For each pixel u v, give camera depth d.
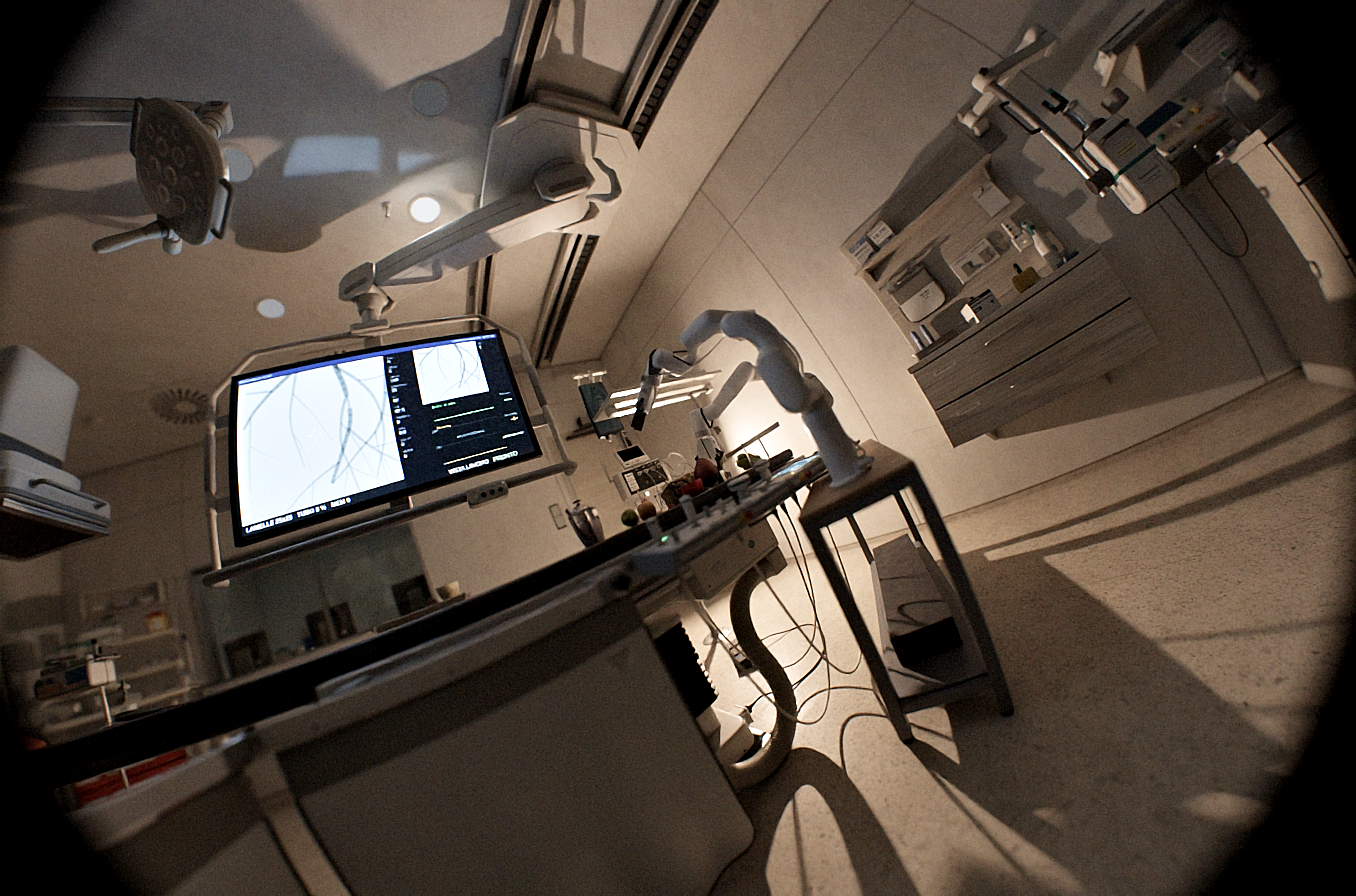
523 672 0.519
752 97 1.716
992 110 0.889
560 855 0.370
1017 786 0.325
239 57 0.449
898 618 0.805
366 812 0.280
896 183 1.361
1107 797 0.196
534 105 1.170
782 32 1.309
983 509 1.420
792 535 2.540
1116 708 0.299
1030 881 0.175
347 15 0.572
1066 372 0.814
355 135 0.981
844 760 0.645
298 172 0.943
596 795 0.456
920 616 0.749
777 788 0.657
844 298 1.801
